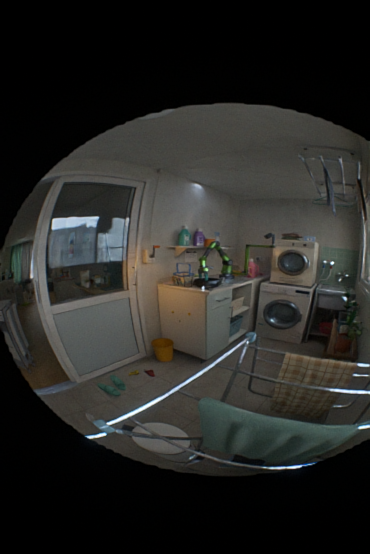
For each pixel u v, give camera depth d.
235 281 2.087
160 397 0.301
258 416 0.256
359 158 0.744
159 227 1.731
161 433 0.525
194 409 1.140
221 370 1.744
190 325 1.766
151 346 1.912
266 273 2.946
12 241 2.355
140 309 1.731
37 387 0.609
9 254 2.856
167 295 1.826
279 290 2.297
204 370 0.421
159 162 1.259
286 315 2.713
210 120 0.558
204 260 1.841
